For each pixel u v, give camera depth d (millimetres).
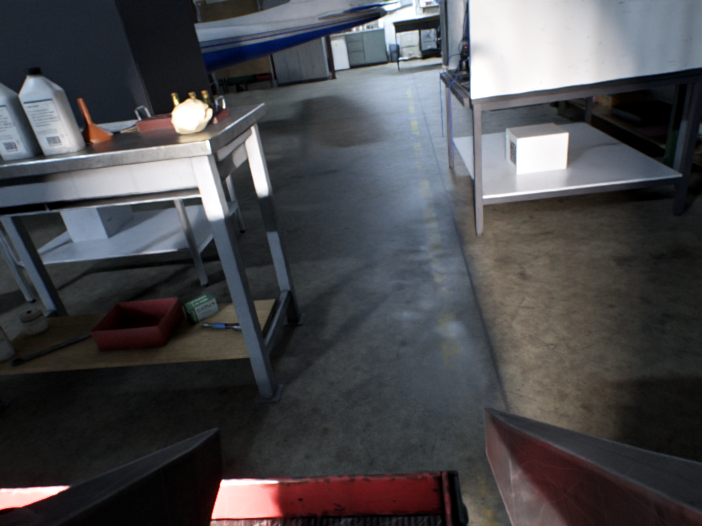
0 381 2014
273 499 304
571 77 2224
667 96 4207
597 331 1774
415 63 12175
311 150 5059
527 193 2511
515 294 2068
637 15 2097
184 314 1892
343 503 301
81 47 2002
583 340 1739
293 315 2085
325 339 1961
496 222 2768
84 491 65
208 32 6747
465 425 1461
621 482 55
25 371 1734
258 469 1419
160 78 2205
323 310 2164
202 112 1335
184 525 80
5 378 2028
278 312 1874
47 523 55
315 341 1958
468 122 5229
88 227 2722
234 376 1826
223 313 1885
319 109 7524
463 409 1519
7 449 1645
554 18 2112
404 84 8817
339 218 3168
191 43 2583
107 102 2098
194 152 1263
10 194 1408
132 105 2097
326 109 7428
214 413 1659
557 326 1831
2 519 54
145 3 2139
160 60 2222
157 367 1947
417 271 2371
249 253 2853
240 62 7065
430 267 2390
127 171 1349
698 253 2167
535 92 2273
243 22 6952
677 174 2430
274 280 2494
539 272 2205
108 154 1283
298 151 5099
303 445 1477
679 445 1304
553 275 2165
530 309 1954
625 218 2585
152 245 2554
